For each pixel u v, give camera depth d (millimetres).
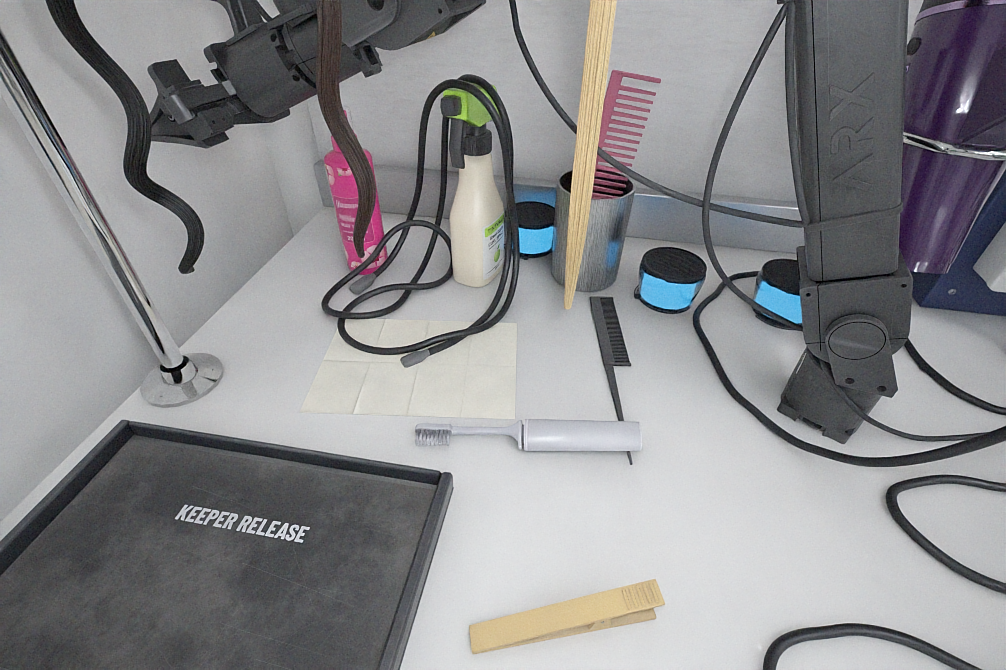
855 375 348
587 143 244
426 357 457
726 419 414
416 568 296
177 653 272
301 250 606
